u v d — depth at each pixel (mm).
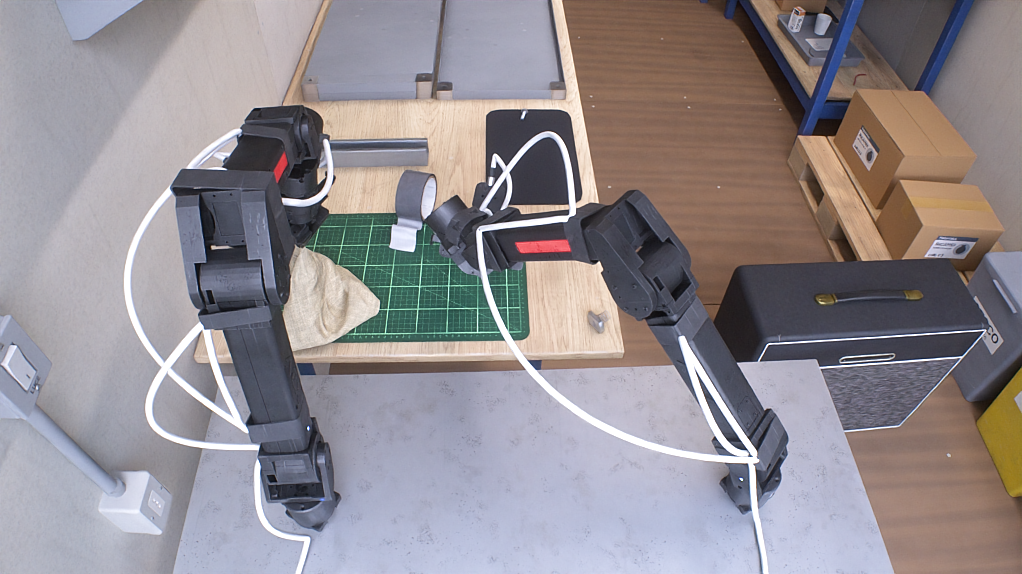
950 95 2427
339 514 825
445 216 926
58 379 683
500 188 1009
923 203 1987
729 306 1600
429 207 1232
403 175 1167
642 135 2740
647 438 908
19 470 607
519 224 782
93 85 751
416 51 1544
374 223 1216
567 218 734
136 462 845
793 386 967
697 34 3350
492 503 842
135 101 854
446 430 911
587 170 1335
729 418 717
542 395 952
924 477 1731
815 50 2800
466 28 1720
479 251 816
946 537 1613
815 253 2304
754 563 792
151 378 898
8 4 586
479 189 1008
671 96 2946
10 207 607
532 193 1280
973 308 1476
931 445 1797
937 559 1574
